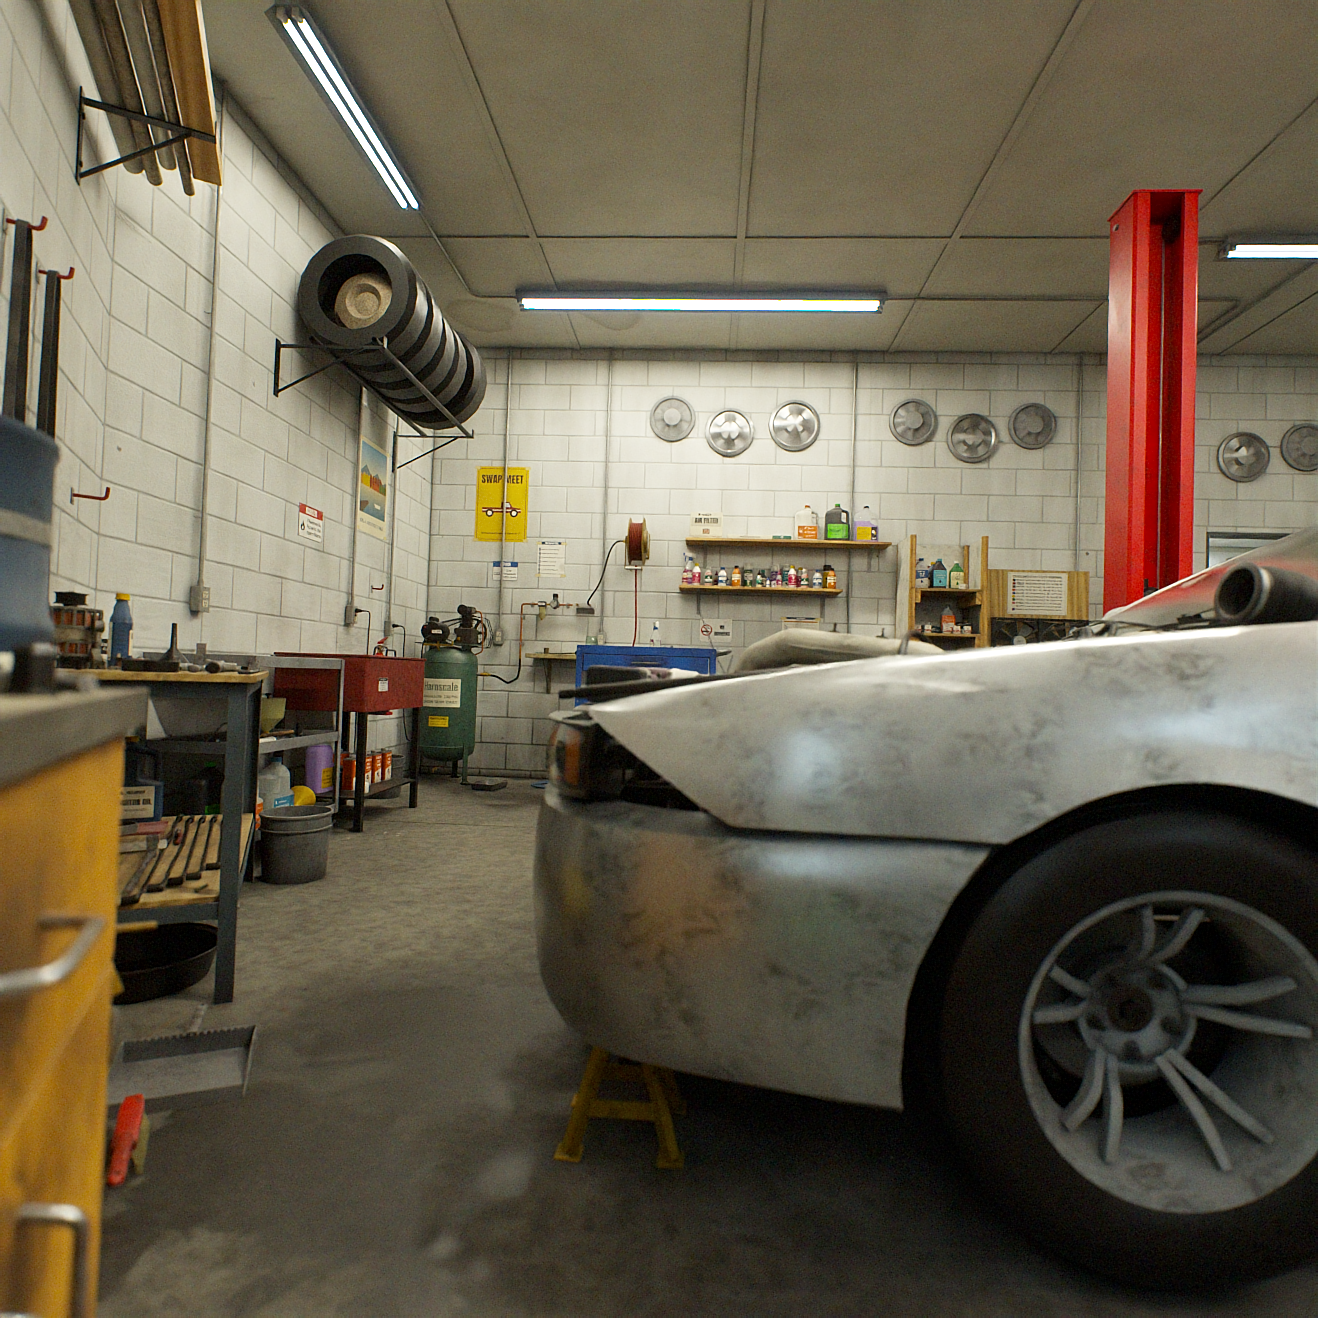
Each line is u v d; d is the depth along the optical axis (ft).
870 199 13.197
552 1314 3.214
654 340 19.018
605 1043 3.774
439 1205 3.844
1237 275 15.208
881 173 12.515
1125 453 11.083
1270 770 3.278
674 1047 3.577
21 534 2.694
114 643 7.352
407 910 8.506
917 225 13.900
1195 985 3.716
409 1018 5.886
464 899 8.983
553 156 12.364
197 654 7.149
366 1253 3.514
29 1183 1.595
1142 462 10.936
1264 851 3.328
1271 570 4.112
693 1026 3.532
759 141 11.864
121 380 9.362
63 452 7.618
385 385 14.404
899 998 3.347
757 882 3.472
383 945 7.412
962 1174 4.224
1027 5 9.349
